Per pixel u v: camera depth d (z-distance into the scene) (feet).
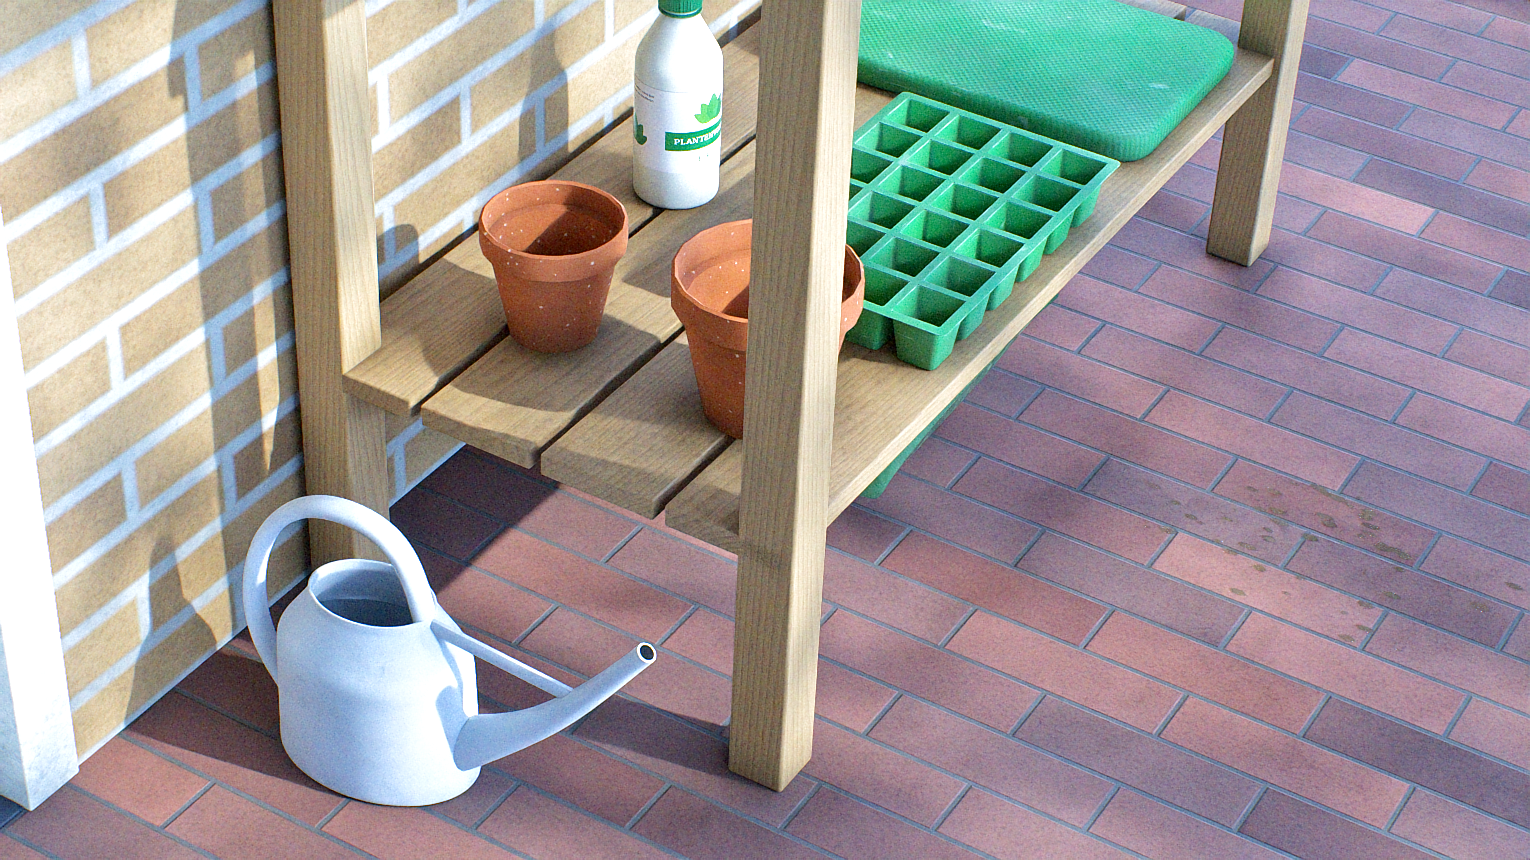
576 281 7.459
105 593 7.268
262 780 7.408
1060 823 7.398
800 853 7.272
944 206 8.104
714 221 8.205
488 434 7.343
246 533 7.740
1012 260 7.797
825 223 6.461
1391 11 11.116
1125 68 8.843
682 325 7.813
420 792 7.313
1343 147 10.255
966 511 8.446
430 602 7.128
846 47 6.240
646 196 8.241
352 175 7.239
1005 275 7.735
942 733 7.658
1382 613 8.141
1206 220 9.817
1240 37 9.157
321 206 7.244
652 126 8.090
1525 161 10.227
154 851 7.186
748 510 6.977
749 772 7.464
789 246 6.479
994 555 8.283
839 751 7.585
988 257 7.950
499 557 8.185
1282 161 10.158
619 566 8.174
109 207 6.753
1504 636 8.080
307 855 7.196
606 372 7.579
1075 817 7.418
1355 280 9.548
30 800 7.259
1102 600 8.137
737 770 7.485
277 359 7.584
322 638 7.161
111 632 7.350
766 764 7.412
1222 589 8.199
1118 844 7.344
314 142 7.139
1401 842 7.392
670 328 7.761
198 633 7.702
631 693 7.737
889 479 8.236
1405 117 10.449
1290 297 9.448
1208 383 9.029
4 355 6.573
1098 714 7.744
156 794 7.350
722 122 8.660
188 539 7.509
